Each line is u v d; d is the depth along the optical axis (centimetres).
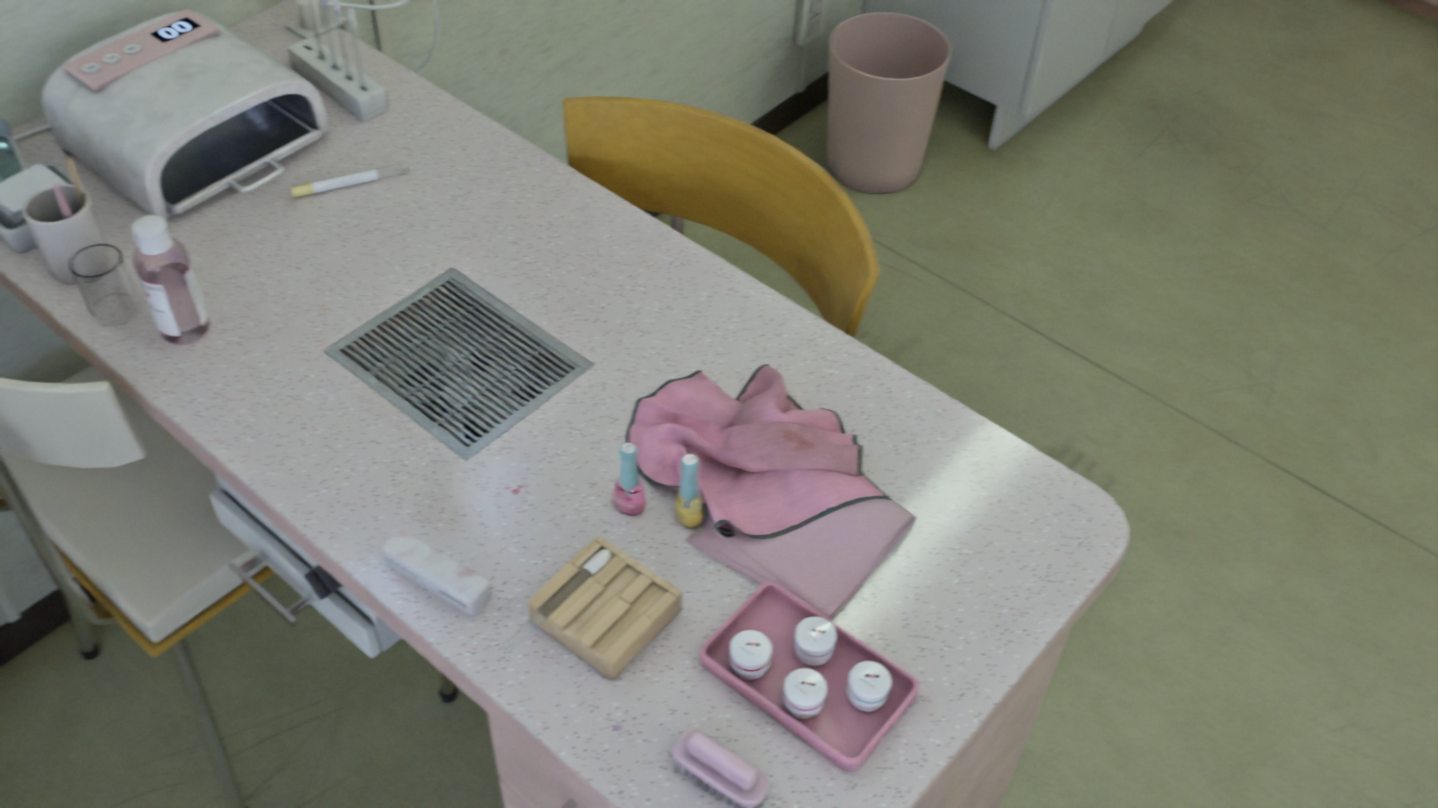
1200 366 235.5
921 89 246.7
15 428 124.8
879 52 263.7
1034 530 117.0
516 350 129.8
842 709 104.2
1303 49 303.5
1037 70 257.9
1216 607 201.7
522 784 114.6
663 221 257.4
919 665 107.6
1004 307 244.2
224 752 165.3
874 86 245.3
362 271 136.5
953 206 262.9
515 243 140.1
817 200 140.8
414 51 190.7
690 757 98.9
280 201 143.5
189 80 141.4
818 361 129.9
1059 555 115.2
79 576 149.8
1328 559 208.3
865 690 102.6
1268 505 215.1
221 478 121.9
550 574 112.4
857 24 258.2
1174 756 185.1
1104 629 198.6
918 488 119.7
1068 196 266.0
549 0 206.4
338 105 155.1
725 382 127.7
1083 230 259.2
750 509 116.1
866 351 131.0
